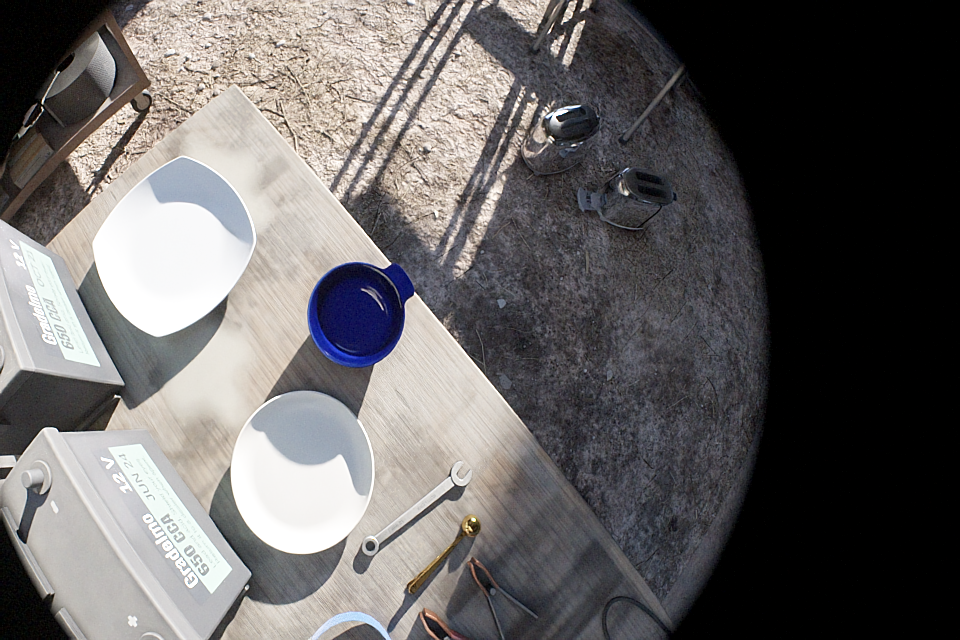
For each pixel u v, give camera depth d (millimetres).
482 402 531
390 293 520
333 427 509
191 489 495
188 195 562
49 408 407
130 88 1280
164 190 559
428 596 482
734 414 1315
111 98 1318
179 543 386
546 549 497
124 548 304
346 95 1492
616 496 1246
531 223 1419
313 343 537
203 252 546
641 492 1250
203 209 559
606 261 1405
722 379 1339
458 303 1350
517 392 1301
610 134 1519
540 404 1296
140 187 551
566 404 1299
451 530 498
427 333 546
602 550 498
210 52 1521
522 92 1535
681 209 1470
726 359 1355
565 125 1278
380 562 488
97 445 377
